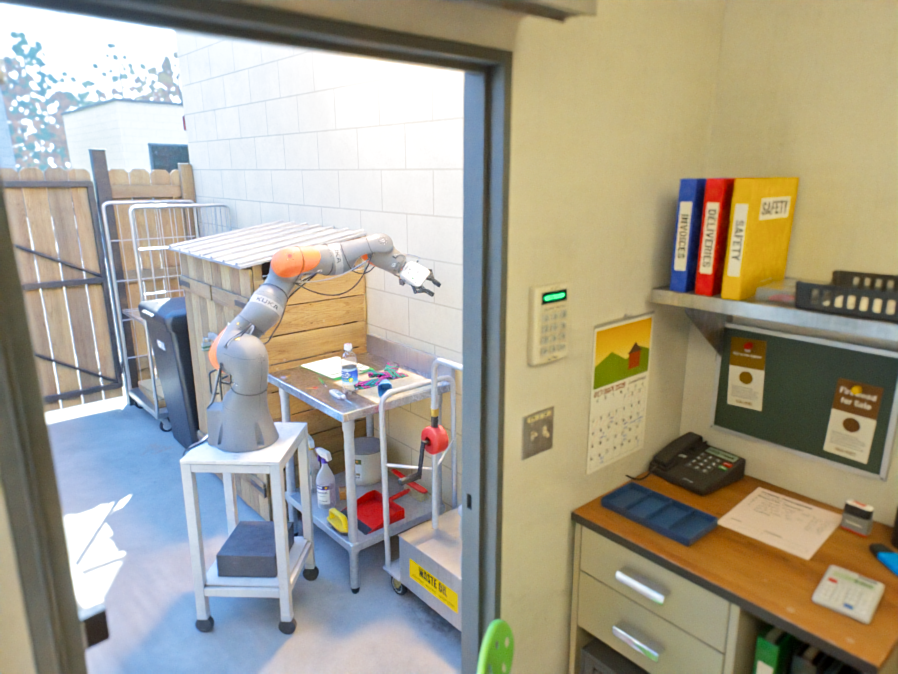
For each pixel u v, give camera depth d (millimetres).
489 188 1358
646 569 1576
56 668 933
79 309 4747
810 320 1455
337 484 3251
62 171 4515
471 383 1515
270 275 2593
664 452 1911
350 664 2407
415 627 2595
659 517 1675
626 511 1673
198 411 3843
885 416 1617
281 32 995
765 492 1815
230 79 4191
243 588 2519
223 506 3534
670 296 1709
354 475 2657
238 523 2769
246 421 2435
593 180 1528
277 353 3091
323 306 3208
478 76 1308
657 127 1658
